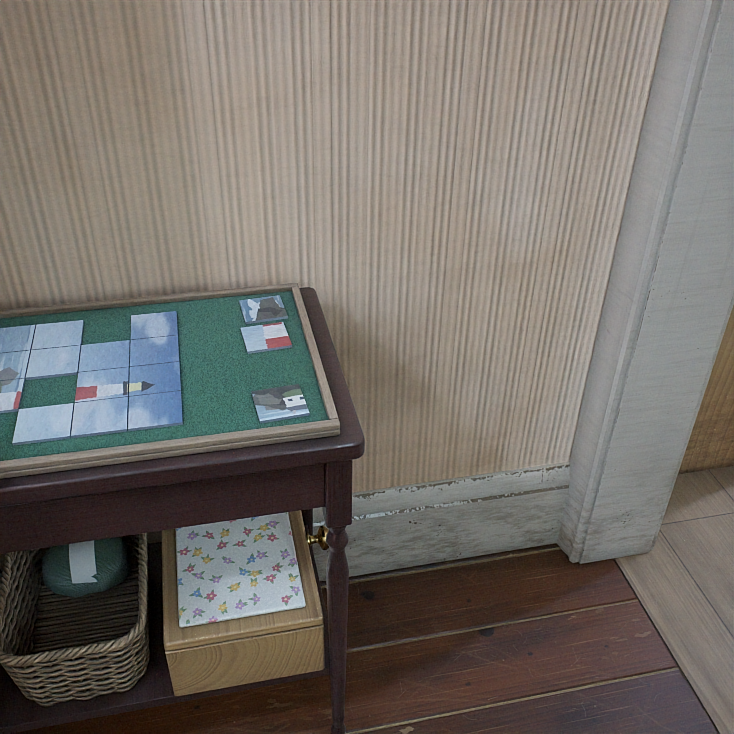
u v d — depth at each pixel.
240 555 1.099
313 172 1.033
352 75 0.972
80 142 0.949
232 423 0.841
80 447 0.807
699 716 1.263
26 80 0.898
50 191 0.975
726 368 1.555
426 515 1.423
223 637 1.006
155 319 0.995
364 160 1.038
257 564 1.087
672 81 1.022
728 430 1.661
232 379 0.903
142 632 1.015
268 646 1.036
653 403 1.299
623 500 1.425
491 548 1.515
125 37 0.895
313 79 0.965
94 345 0.947
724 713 1.267
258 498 0.872
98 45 0.893
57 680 1.004
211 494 0.854
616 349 1.250
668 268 1.146
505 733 1.235
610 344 1.258
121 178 0.984
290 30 0.928
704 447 1.676
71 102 0.922
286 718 1.249
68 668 0.994
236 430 0.832
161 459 0.808
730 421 1.646
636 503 1.438
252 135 0.988
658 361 1.247
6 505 0.782
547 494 1.461
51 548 1.154
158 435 0.823
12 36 0.870
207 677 1.046
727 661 1.343
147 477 0.799
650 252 1.130
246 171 1.013
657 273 1.147
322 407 0.865
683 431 1.354
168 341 0.956
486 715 1.258
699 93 1.000
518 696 1.285
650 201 1.109
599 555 1.503
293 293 1.047
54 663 0.979
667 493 1.440
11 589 1.072
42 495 0.784
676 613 1.420
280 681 1.088
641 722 1.253
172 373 0.905
